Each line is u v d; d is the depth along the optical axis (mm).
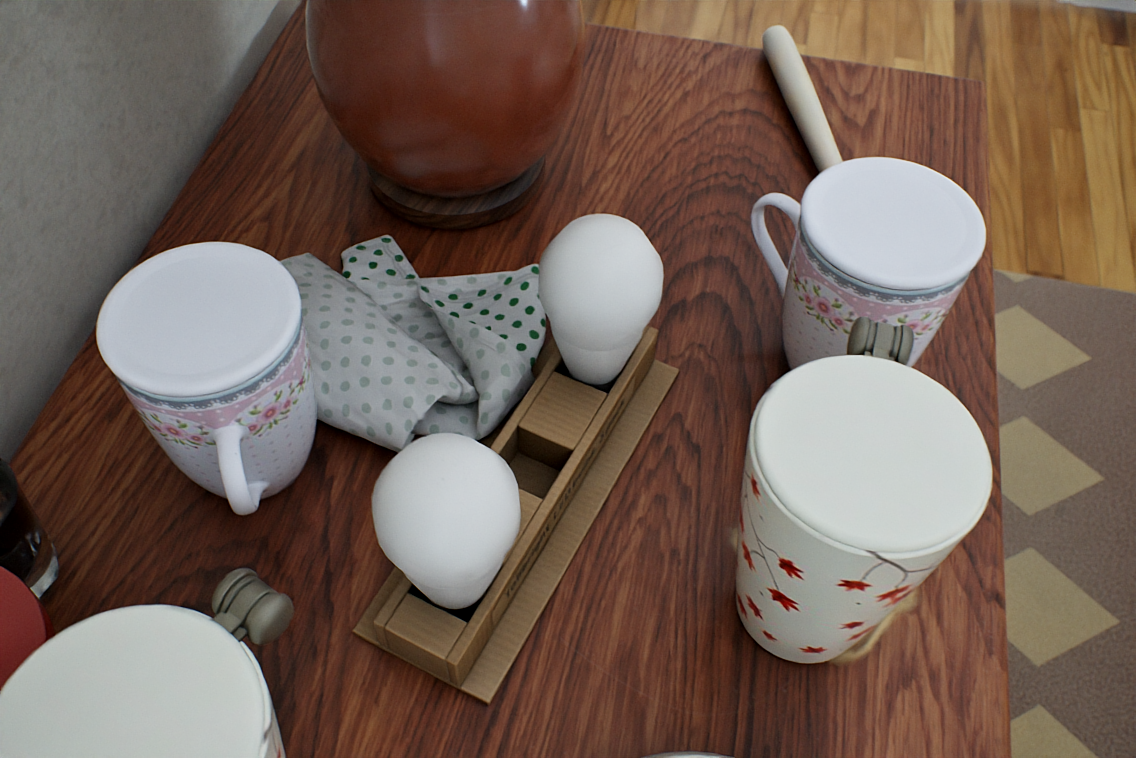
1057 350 1631
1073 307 1685
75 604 494
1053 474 1495
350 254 623
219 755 318
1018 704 1293
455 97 540
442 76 532
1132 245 1775
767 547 406
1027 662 1326
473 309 600
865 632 451
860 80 742
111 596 496
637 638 489
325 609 495
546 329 600
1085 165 1894
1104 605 1375
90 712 323
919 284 474
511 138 571
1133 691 1306
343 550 513
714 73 743
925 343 525
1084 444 1527
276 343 445
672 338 598
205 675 332
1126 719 1284
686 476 543
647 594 503
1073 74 2052
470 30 522
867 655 487
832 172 516
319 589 501
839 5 2175
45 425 554
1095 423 1549
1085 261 1751
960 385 582
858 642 490
